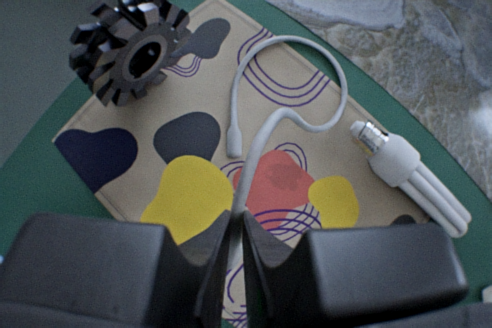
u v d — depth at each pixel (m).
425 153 0.270
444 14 0.323
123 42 0.180
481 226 0.260
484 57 0.315
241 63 0.264
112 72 0.189
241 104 0.261
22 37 1.151
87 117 0.245
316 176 0.253
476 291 0.243
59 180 0.231
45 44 1.153
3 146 1.029
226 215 0.124
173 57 0.242
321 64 0.279
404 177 0.224
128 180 0.237
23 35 1.154
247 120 0.258
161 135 0.248
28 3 1.198
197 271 0.051
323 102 0.269
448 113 0.284
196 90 0.260
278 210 0.244
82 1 1.223
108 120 0.247
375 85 0.281
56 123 0.242
